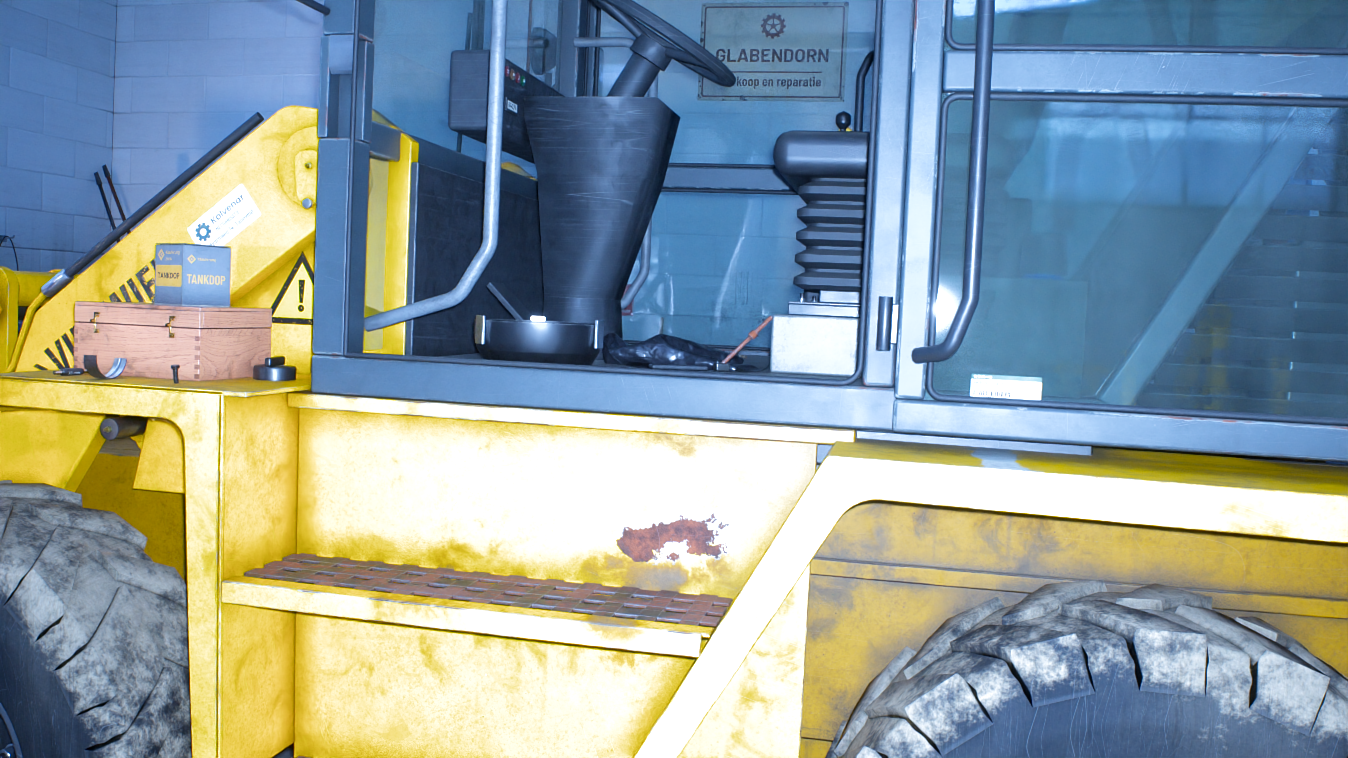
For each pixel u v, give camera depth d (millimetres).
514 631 1631
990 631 1617
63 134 7257
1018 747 1491
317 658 1950
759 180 3037
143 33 7632
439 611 1653
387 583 1768
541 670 1865
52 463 2211
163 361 1877
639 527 1817
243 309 1962
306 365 2150
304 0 1785
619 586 1829
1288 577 1732
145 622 1956
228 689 1764
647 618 1643
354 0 1835
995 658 1543
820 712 1898
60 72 7188
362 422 1908
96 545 2005
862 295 1682
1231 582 1751
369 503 1913
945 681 1526
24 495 2066
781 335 2158
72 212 7389
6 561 1840
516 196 2610
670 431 1757
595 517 1831
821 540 1531
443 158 2283
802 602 1768
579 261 2372
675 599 1763
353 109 1835
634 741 1838
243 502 1781
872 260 1684
